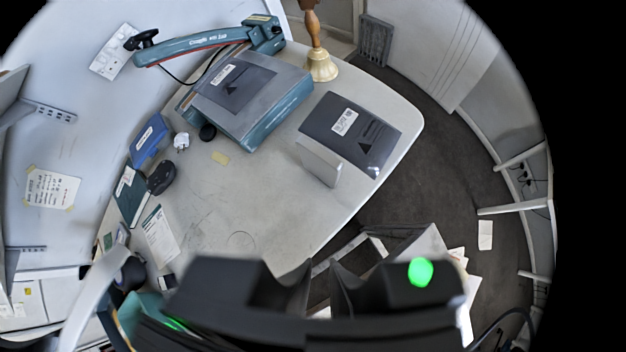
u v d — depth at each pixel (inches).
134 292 13.72
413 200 31.09
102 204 22.18
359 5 18.01
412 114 9.00
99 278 3.36
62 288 25.16
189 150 15.93
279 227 12.63
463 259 24.31
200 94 12.92
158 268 16.90
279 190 12.72
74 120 10.86
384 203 33.80
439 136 27.33
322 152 7.74
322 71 10.78
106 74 10.13
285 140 12.66
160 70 14.69
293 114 12.47
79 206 18.64
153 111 18.57
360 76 10.42
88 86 9.77
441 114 26.22
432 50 14.29
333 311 3.61
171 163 14.95
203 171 15.16
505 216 16.62
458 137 24.50
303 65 11.88
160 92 17.13
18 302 12.49
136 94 15.05
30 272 13.49
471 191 23.69
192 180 15.57
